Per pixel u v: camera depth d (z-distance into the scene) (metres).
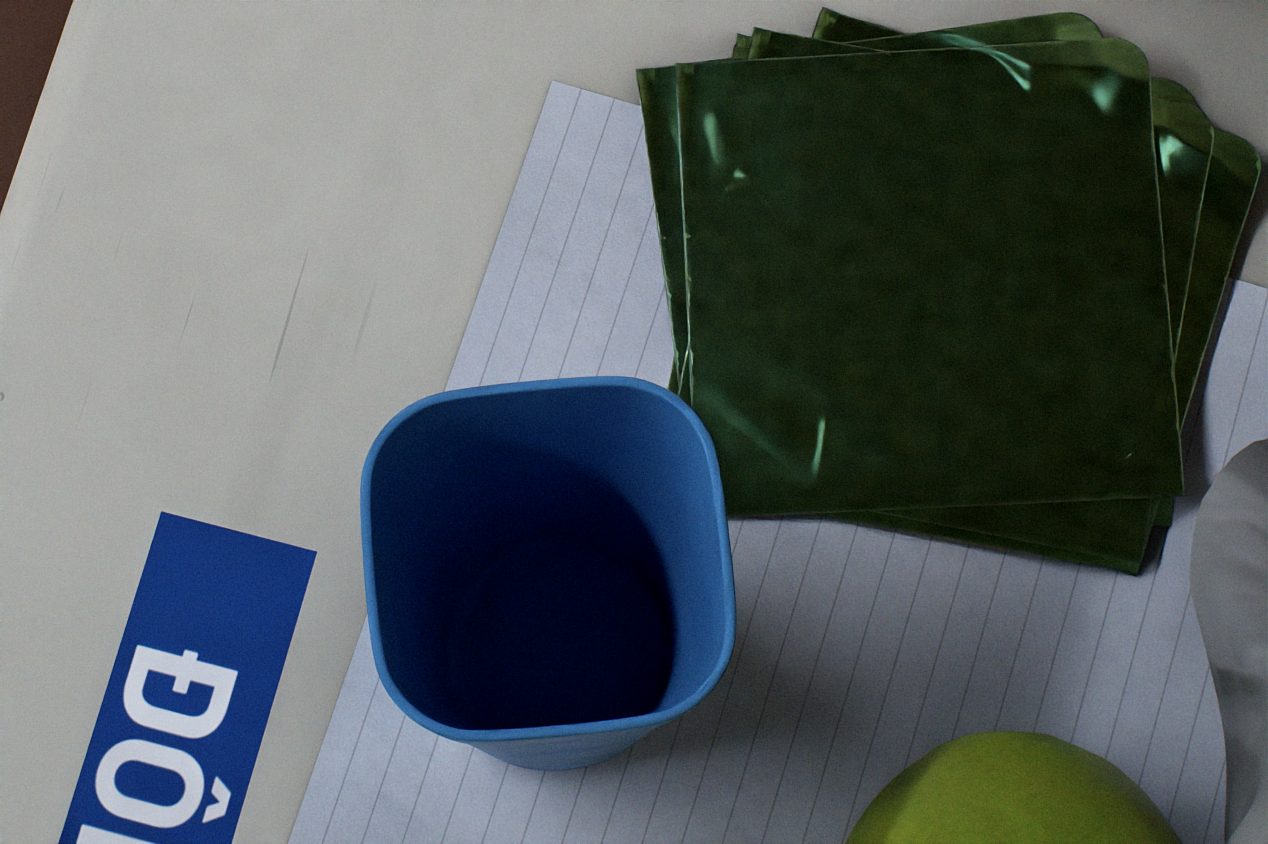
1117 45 0.670
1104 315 0.655
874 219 0.666
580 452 0.596
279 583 0.652
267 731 0.642
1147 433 0.647
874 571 0.649
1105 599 0.646
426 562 0.615
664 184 0.677
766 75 0.678
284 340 0.671
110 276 0.677
